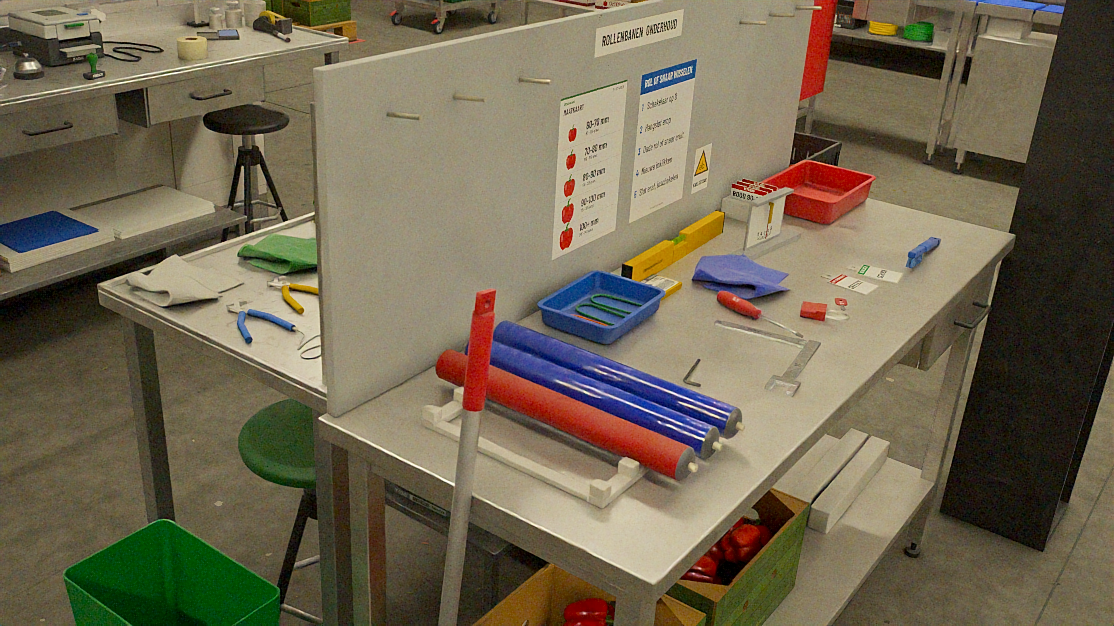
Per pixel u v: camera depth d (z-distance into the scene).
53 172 3.900
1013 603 2.703
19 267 3.414
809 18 2.589
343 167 1.478
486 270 1.820
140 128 4.135
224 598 2.013
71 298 3.985
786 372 1.810
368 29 8.639
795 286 2.155
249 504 2.910
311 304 1.968
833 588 2.347
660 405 1.584
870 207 2.610
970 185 5.767
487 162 1.735
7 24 3.612
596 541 1.384
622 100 2.011
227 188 4.554
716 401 1.599
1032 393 2.777
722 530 1.454
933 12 6.089
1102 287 2.594
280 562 2.701
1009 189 5.739
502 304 1.889
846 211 2.553
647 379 1.651
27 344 3.651
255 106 4.197
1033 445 2.819
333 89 1.421
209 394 3.417
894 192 5.594
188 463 3.069
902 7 5.749
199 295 1.942
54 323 3.799
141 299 1.951
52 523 2.794
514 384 1.620
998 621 2.639
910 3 5.736
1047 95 2.531
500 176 1.774
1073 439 2.752
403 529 2.846
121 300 1.939
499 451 1.543
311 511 2.173
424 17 9.210
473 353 1.375
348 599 1.896
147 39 3.851
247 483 2.996
